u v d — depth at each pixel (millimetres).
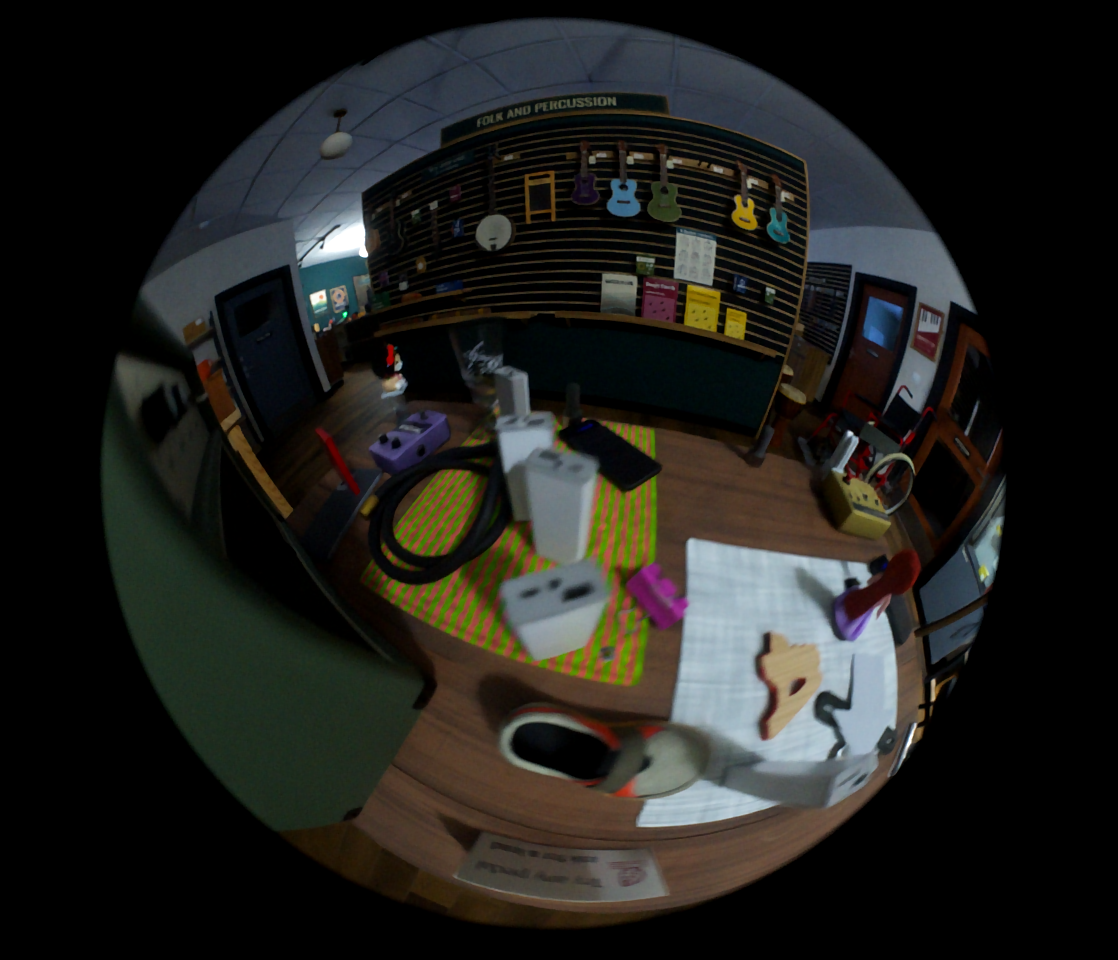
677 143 533
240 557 52
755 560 211
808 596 165
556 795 82
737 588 192
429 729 116
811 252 1642
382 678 83
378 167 993
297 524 254
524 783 90
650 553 230
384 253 1467
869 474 905
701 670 144
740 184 590
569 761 100
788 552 212
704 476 312
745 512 262
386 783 68
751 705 109
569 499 163
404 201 1106
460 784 84
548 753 106
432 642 172
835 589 159
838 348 1760
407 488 297
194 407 69
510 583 102
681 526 256
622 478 289
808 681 98
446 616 187
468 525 260
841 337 1646
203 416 90
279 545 139
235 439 497
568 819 65
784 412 1445
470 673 156
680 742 91
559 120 574
